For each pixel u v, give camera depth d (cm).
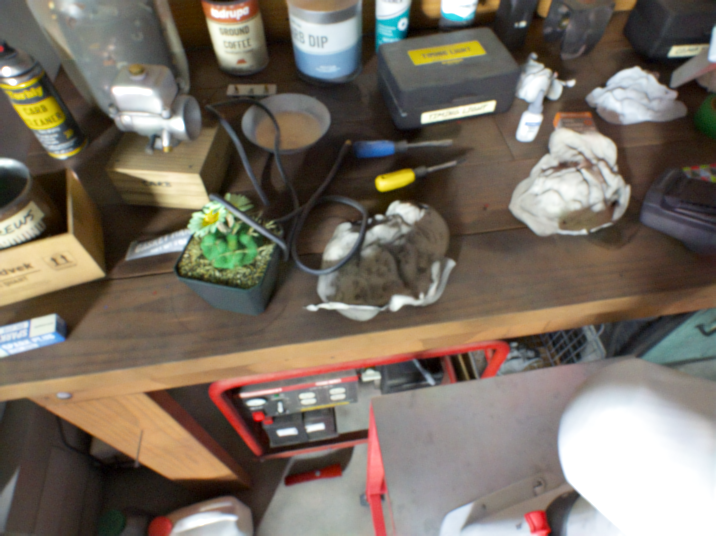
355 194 74.4
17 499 101.0
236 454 142.6
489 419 63.9
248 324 61.2
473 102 81.6
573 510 44.4
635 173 77.0
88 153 79.9
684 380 27.1
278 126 80.3
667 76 92.2
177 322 61.4
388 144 77.7
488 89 80.1
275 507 134.3
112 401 69.9
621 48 97.9
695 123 83.6
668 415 25.3
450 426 63.4
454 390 66.3
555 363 147.5
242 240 54.2
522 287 64.4
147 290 64.2
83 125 84.1
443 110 81.2
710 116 80.3
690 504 22.7
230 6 81.9
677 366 158.6
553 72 93.1
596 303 63.3
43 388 58.2
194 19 93.3
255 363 67.1
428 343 70.9
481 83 78.7
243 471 129.4
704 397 25.3
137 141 70.2
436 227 70.3
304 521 132.3
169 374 60.6
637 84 84.5
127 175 67.7
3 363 58.2
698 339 123.8
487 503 57.3
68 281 63.5
